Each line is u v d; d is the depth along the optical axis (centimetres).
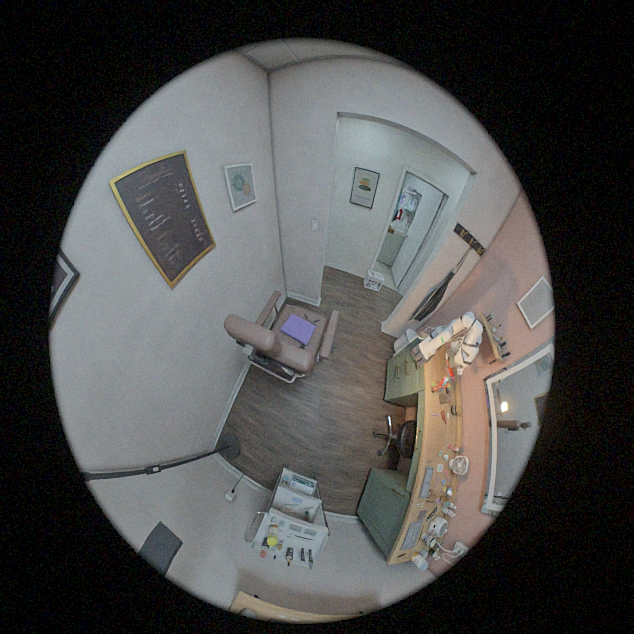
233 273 93.2
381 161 87.1
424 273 96.0
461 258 57.6
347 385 148.7
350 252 226.5
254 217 89.6
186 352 66.7
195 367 76.6
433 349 69.4
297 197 97.5
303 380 152.8
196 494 39.7
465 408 45.0
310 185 84.8
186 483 41.9
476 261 46.4
